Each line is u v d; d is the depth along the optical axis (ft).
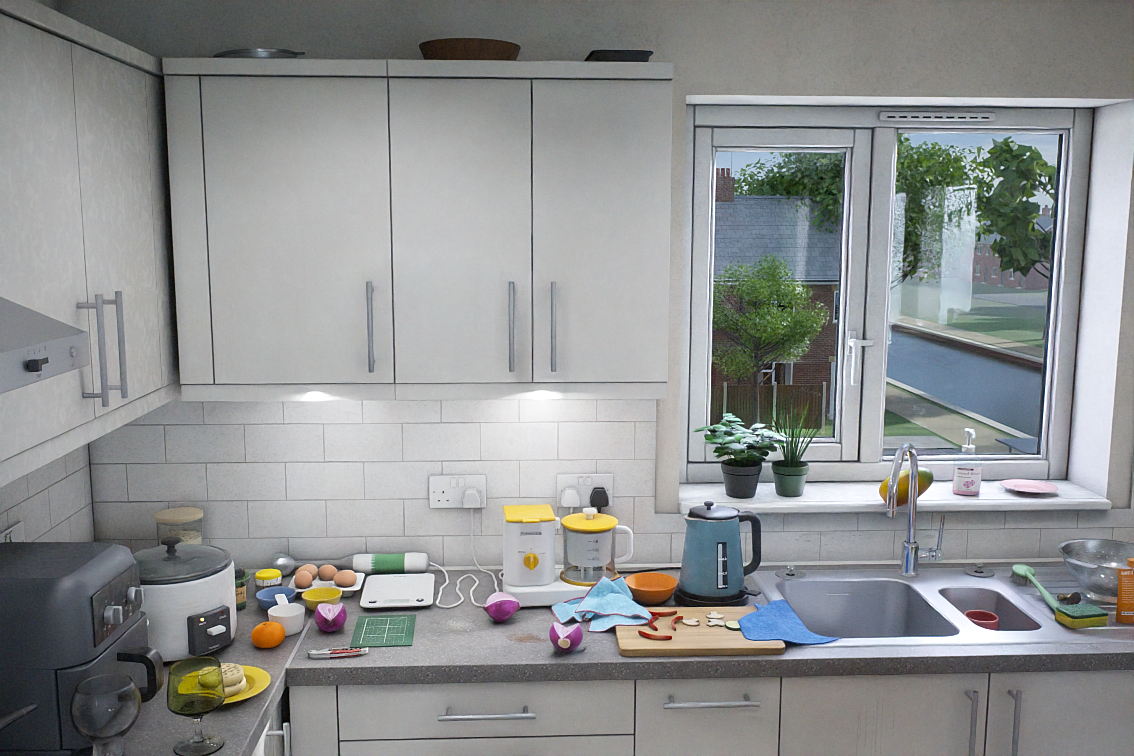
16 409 5.336
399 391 7.799
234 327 7.655
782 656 7.245
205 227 7.540
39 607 5.655
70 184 5.997
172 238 7.773
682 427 9.705
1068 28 8.689
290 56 7.877
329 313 7.675
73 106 6.042
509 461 8.951
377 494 8.935
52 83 5.770
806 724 7.354
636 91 7.554
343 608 7.634
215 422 8.774
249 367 7.703
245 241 7.568
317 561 8.841
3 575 5.794
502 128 7.544
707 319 9.614
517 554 8.096
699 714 7.302
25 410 5.434
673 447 9.041
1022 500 9.219
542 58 8.508
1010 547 9.298
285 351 7.699
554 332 7.636
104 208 6.491
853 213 9.534
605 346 7.815
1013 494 9.424
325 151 7.505
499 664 7.106
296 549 8.969
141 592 6.253
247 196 7.523
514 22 8.456
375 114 7.485
